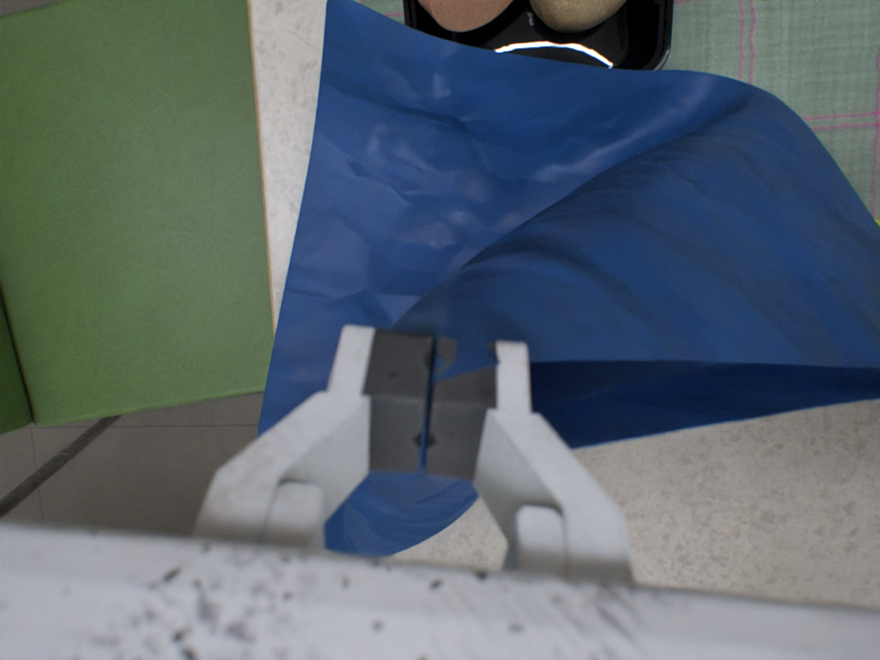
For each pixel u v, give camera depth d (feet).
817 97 1.105
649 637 0.219
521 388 0.339
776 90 1.110
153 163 2.193
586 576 0.261
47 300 2.306
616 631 0.219
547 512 0.281
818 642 0.223
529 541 0.270
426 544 1.301
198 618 0.211
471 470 0.361
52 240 2.272
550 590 0.231
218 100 2.139
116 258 2.255
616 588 0.234
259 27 1.194
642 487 1.236
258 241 2.191
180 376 2.291
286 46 1.194
